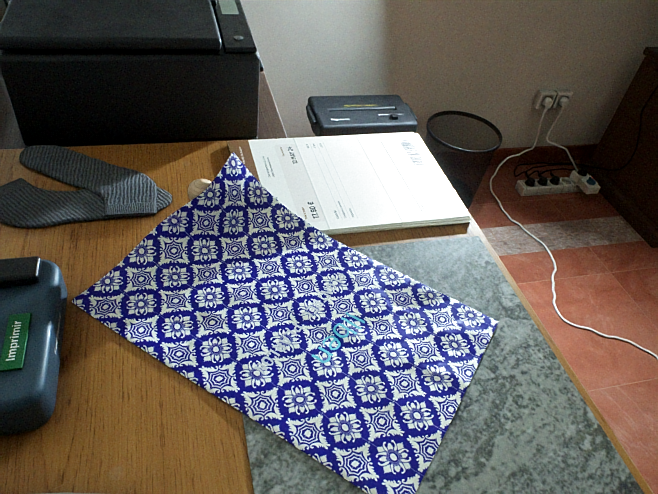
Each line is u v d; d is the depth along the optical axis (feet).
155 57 2.434
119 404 1.598
